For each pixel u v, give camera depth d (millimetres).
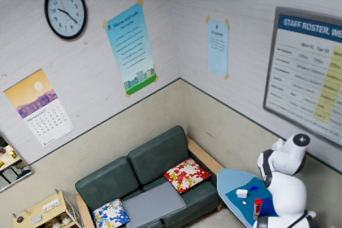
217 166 2141
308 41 951
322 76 969
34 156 2179
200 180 2252
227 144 1924
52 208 2395
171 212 2223
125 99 2087
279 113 1258
